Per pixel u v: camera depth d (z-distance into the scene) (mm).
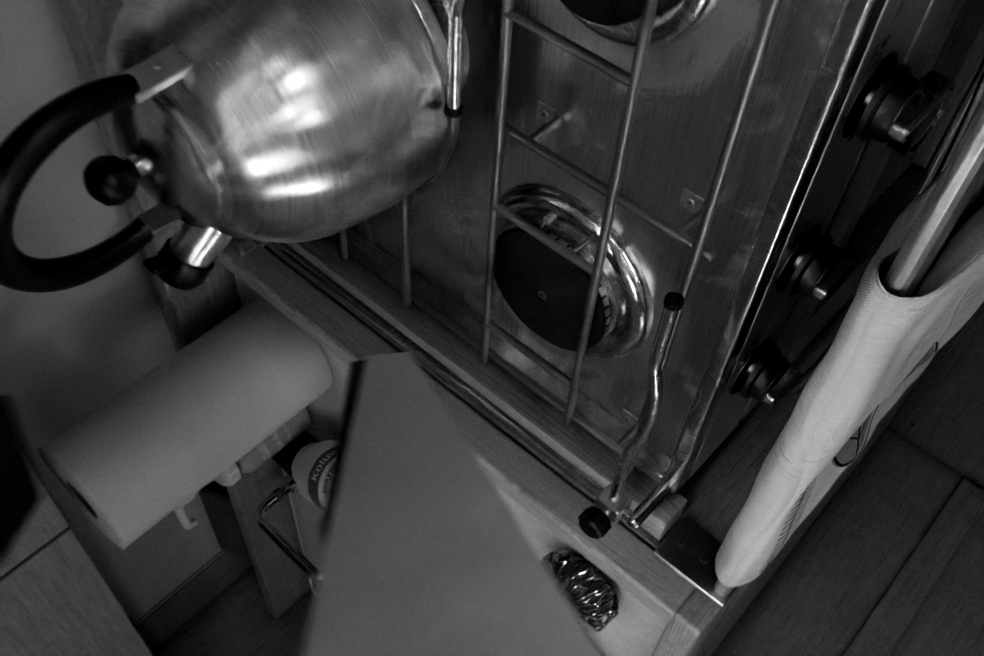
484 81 597
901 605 1566
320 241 852
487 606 72
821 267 531
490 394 768
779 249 504
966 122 491
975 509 1683
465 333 744
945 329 569
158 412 825
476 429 775
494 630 69
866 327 447
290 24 485
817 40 427
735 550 635
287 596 1475
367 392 108
